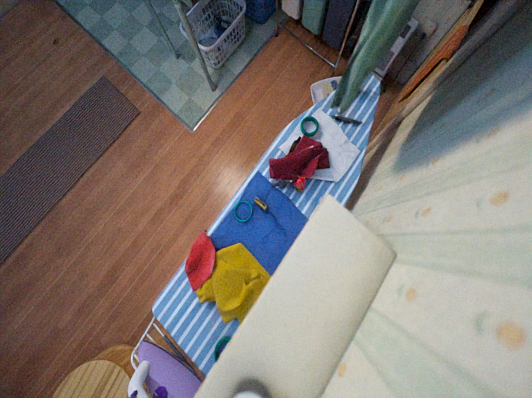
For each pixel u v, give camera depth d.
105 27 1.949
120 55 1.881
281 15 1.967
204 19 1.783
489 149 0.269
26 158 1.664
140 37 1.923
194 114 1.750
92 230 1.550
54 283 1.472
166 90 1.801
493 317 0.153
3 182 1.622
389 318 0.248
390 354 0.216
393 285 0.278
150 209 1.580
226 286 0.622
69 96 1.794
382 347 0.231
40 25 1.959
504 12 0.472
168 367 0.578
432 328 0.191
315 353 0.283
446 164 0.343
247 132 1.712
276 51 1.880
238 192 0.712
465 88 0.466
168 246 1.522
